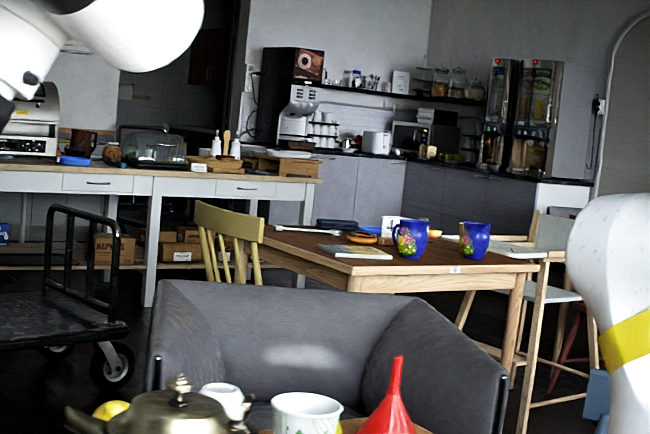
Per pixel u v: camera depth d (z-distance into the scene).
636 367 0.694
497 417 1.725
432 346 1.963
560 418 3.771
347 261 2.725
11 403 3.284
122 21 0.601
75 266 4.807
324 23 7.726
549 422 3.705
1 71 0.643
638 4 6.342
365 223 7.599
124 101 9.714
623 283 0.701
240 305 2.218
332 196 7.371
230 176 5.166
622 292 0.703
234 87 7.538
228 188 5.224
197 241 5.763
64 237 6.533
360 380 2.216
